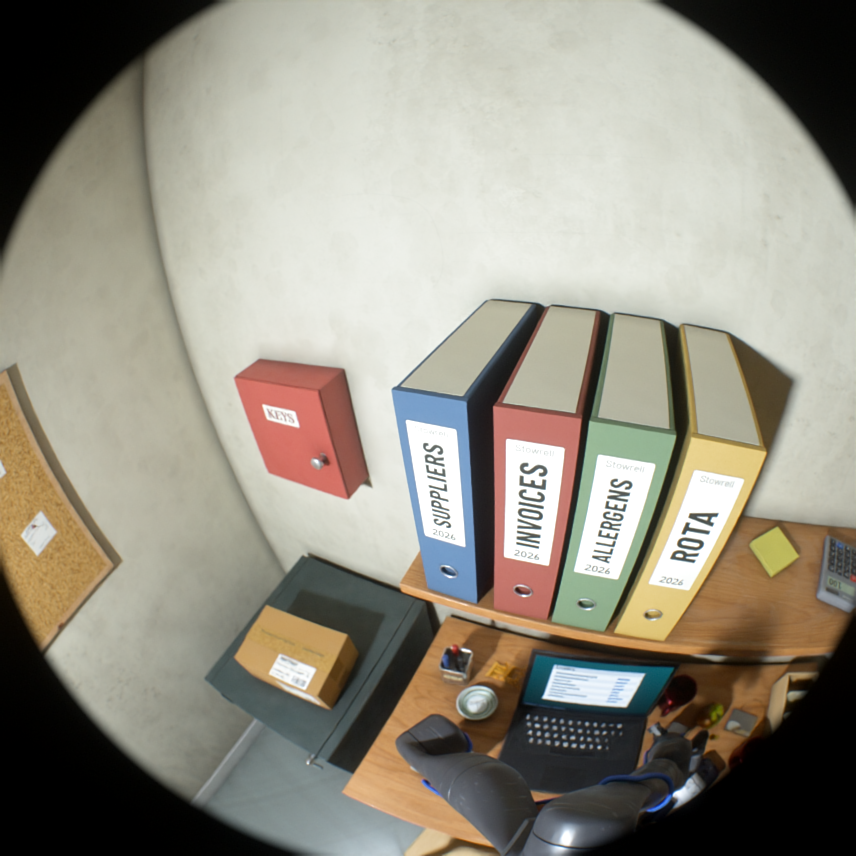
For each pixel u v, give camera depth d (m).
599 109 0.374
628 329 0.457
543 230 0.495
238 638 0.951
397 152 0.507
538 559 0.429
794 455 0.471
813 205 0.294
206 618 1.089
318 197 0.593
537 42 0.347
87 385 0.699
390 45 0.409
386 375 0.730
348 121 0.502
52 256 0.534
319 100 0.494
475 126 0.448
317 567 1.173
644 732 0.675
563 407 0.337
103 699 0.642
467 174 0.491
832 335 0.361
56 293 0.571
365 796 0.622
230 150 0.598
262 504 1.214
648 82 0.324
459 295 0.595
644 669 0.665
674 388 0.458
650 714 0.714
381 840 0.874
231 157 0.606
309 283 0.692
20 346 0.504
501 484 0.392
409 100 0.455
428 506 0.453
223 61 0.486
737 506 0.292
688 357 0.393
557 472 0.359
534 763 0.664
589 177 0.431
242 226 0.683
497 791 0.302
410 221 0.561
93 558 0.704
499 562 0.457
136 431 0.850
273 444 0.848
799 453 0.465
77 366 0.665
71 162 0.486
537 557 0.428
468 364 0.413
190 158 0.638
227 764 1.065
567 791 0.580
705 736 0.432
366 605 1.055
